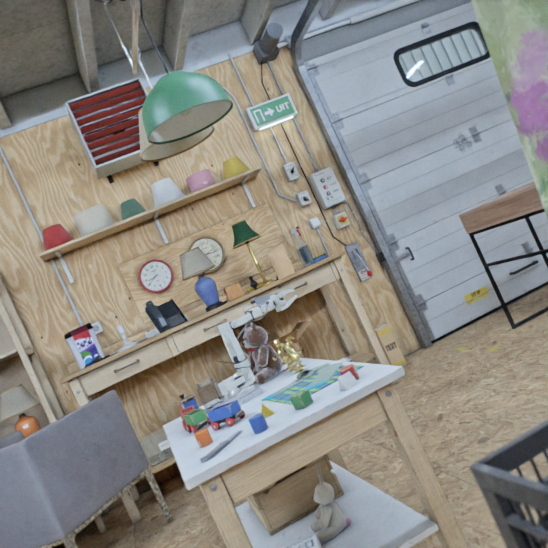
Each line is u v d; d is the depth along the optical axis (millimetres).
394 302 4492
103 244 4077
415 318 4414
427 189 4593
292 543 1853
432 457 2453
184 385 4098
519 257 3542
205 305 4163
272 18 4504
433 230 4572
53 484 2571
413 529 1611
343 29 4622
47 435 2653
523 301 4529
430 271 4530
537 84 1080
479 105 4764
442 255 4565
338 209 4471
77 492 2665
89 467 2781
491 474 790
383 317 4461
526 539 835
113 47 4015
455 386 3232
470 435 2500
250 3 4144
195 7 3974
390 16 4722
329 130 4416
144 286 4048
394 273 4414
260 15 4077
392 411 1591
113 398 3120
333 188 4387
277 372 2343
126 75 4222
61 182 4059
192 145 2502
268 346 2351
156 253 4134
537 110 1099
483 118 4760
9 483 2555
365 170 4494
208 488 1469
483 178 4709
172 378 4086
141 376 4043
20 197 3992
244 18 4347
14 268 3940
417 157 4599
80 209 4067
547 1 1005
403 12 4751
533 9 1037
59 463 2642
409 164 4579
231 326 2160
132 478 3006
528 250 4705
